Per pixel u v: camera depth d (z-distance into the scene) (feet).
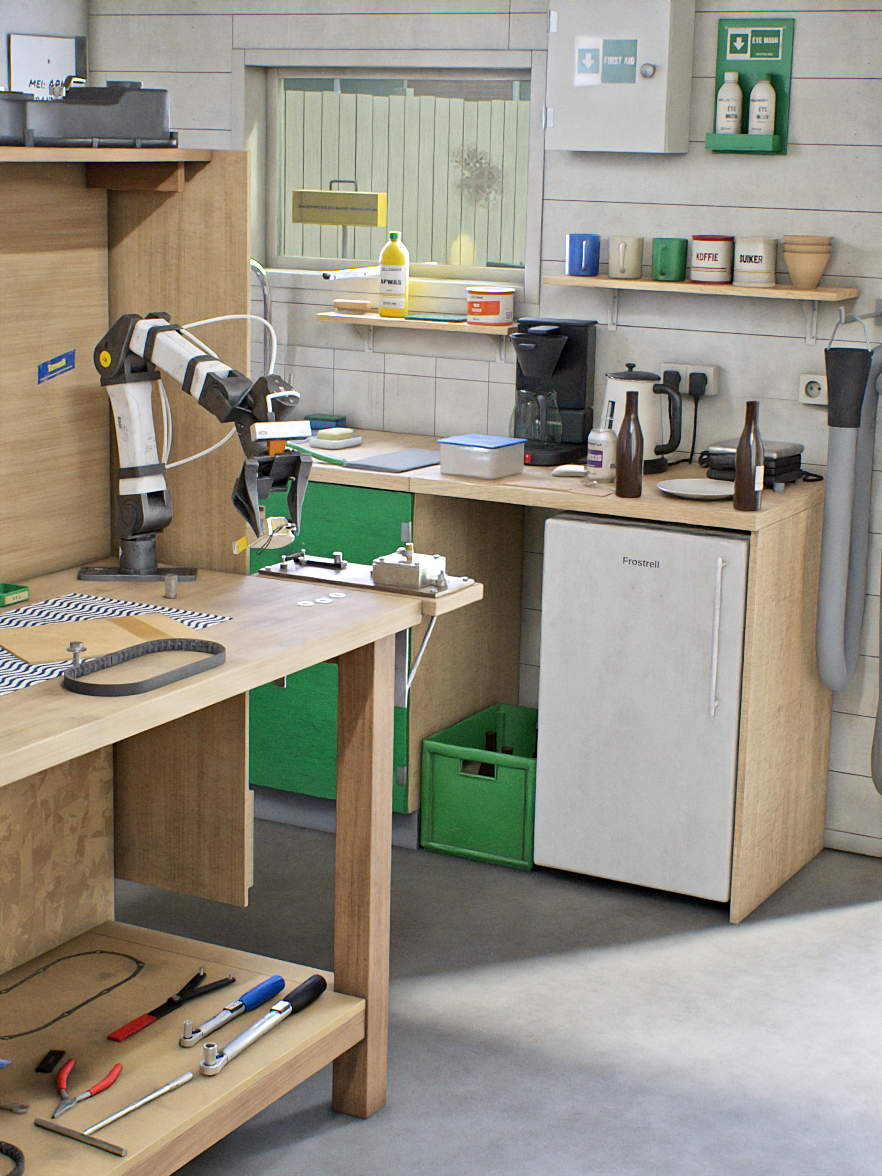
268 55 17.837
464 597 11.824
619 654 15.147
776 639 15.080
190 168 11.800
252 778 16.861
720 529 14.916
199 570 12.186
